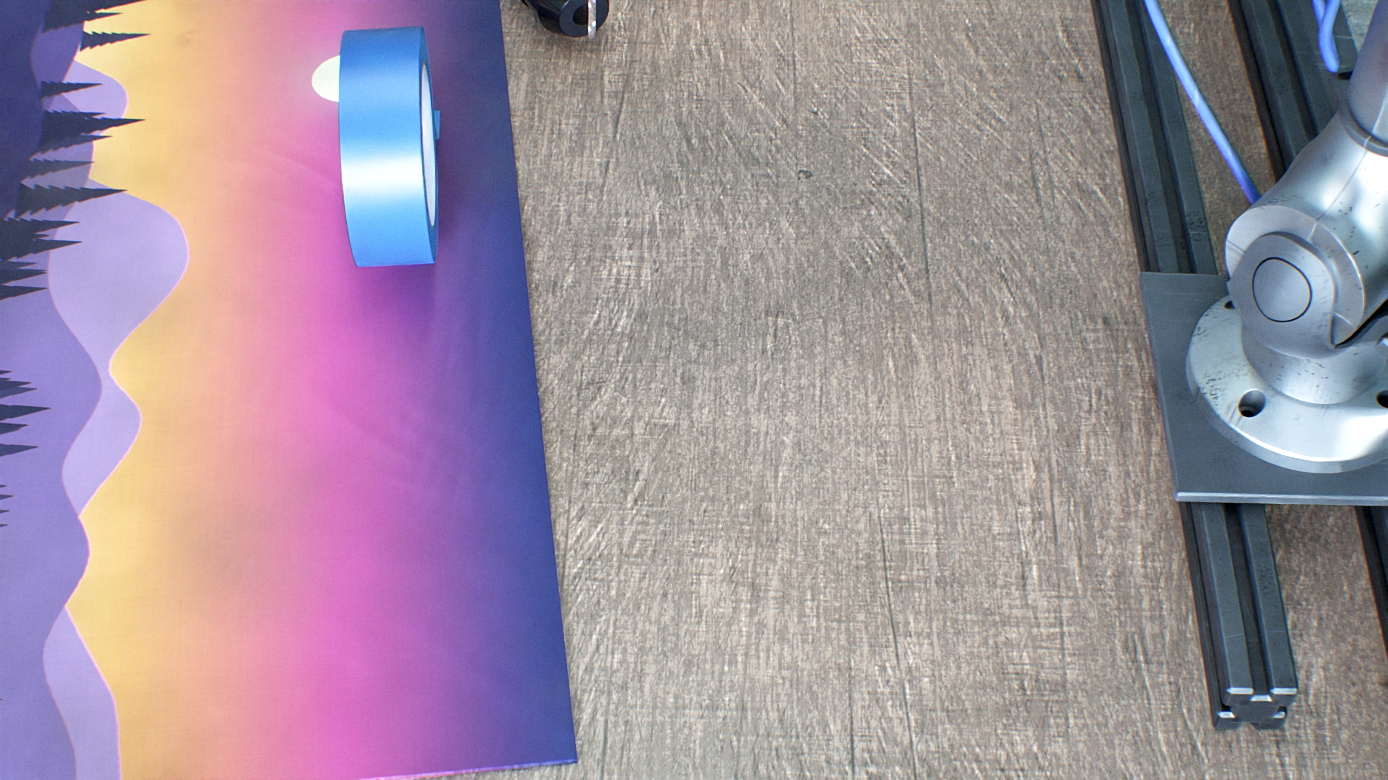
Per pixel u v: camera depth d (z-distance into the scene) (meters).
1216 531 0.824
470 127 1.024
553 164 1.011
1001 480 0.879
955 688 0.807
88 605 0.823
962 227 0.985
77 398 0.899
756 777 0.779
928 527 0.862
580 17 1.063
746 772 0.780
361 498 0.863
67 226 0.974
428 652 0.811
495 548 0.847
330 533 0.851
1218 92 1.059
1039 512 0.868
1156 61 1.028
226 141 1.016
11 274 0.951
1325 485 0.833
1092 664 0.816
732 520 0.863
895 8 1.101
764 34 1.083
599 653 0.816
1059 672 0.813
